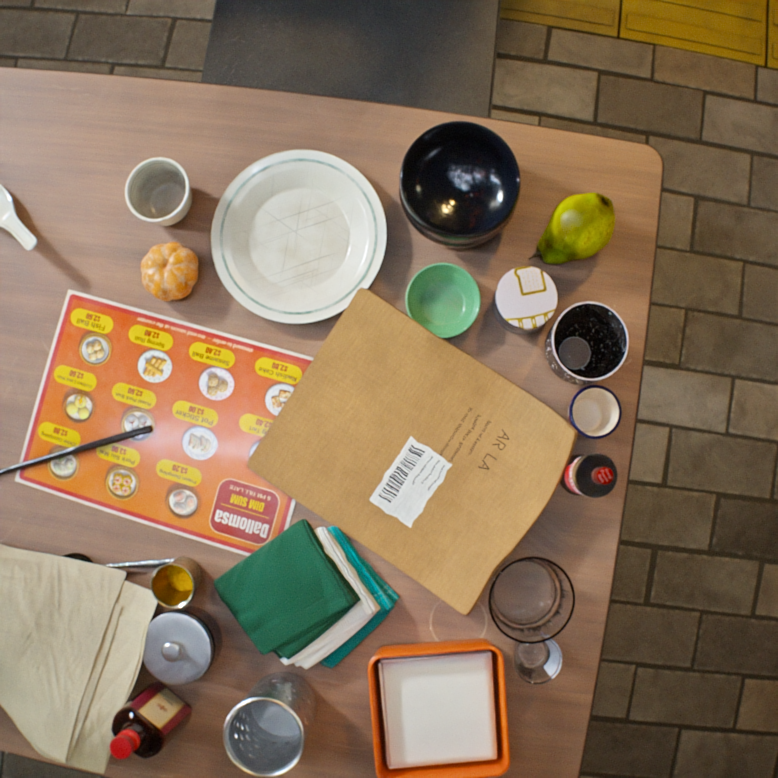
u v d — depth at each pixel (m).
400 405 1.013
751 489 1.735
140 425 1.024
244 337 1.030
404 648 0.958
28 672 0.923
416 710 0.939
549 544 1.000
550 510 1.003
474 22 1.343
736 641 1.710
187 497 1.016
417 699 0.940
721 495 1.738
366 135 1.046
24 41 1.865
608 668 1.715
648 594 1.727
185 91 1.058
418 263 1.031
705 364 1.758
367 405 1.014
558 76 1.817
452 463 1.007
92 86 1.063
